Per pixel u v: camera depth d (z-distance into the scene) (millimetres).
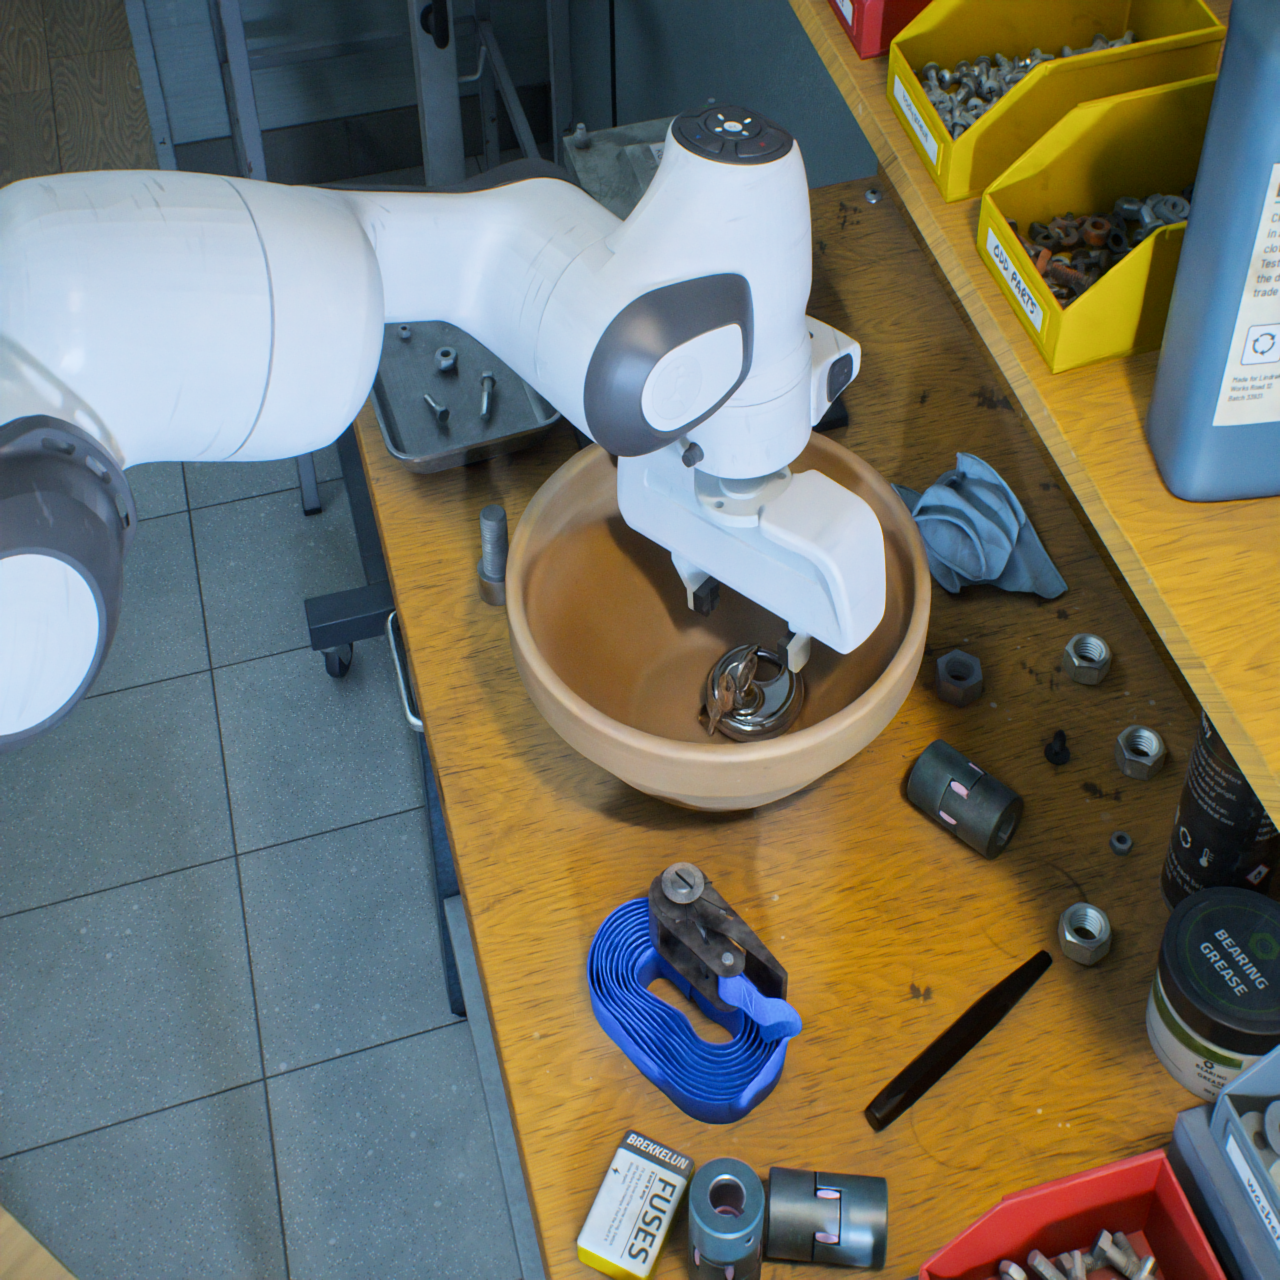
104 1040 2185
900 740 1266
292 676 2549
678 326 973
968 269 967
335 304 828
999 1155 1066
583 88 3053
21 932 2284
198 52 3114
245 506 2771
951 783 1189
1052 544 1387
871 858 1201
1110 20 1081
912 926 1167
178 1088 2143
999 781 1193
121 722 2499
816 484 1129
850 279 1600
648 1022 1097
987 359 1519
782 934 1164
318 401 837
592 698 1241
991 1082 1096
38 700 737
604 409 981
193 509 2769
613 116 2534
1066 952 1147
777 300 1027
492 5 3211
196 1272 2002
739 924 1085
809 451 1272
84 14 3664
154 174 805
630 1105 1088
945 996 1134
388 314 999
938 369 1521
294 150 3254
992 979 1142
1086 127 950
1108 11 1077
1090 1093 1092
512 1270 1995
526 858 1204
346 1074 2149
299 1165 2078
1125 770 1240
